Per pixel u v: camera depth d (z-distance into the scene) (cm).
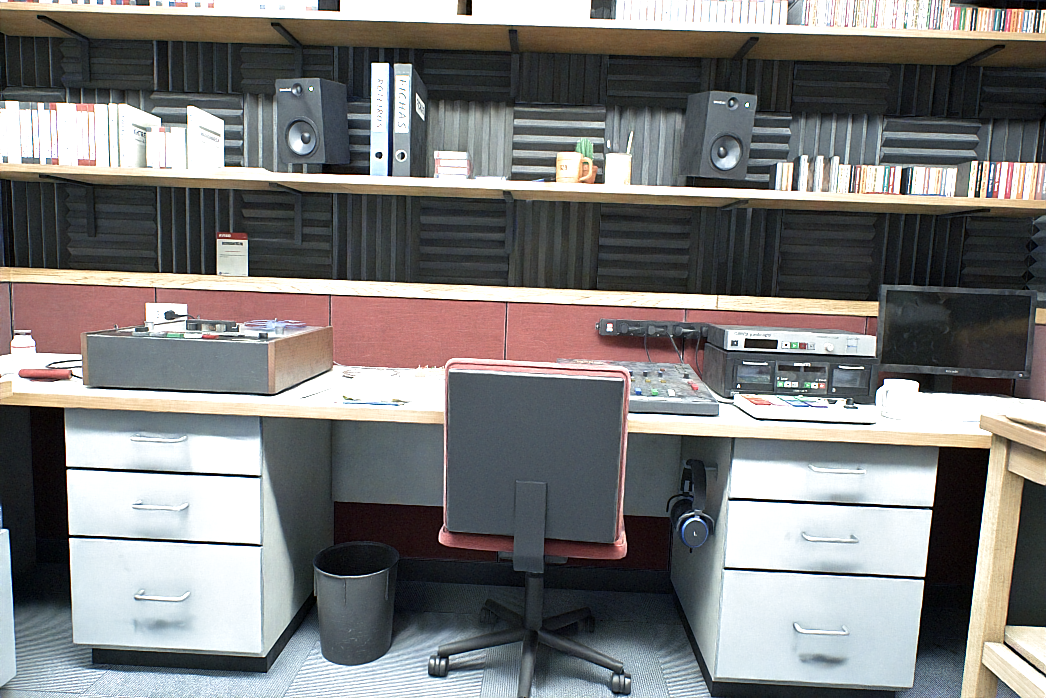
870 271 225.4
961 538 232.6
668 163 222.2
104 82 224.0
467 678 184.1
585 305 227.6
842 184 210.7
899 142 219.4
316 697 173.5
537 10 194.5
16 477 228.7
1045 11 200.9
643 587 237.2
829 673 172.1
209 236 229.3
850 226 223.3
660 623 217.4
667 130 221.9
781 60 218.3
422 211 226.6
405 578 239.3
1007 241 222.1
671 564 232.9
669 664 194.5
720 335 202.7
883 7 196.9
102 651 183.5
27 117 202.7
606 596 234.1
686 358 228.3
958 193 201.4
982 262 223.4
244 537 172.5
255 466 170.3
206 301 230.8
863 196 193.3
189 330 191.8
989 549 154.3
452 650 183.9
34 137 203.5
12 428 226.1
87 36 218.7
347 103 222.0
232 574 173.7
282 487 185.6
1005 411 188.5
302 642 198.4
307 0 197.8
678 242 224.6
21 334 211.5
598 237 226.9
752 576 169.8
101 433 170.5
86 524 173.3
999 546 153.0
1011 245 223.4
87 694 171.2
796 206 211.1
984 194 196.9
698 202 210.6
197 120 202.2
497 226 227.5
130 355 172.5
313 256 228.0
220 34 211.7
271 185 202.7
